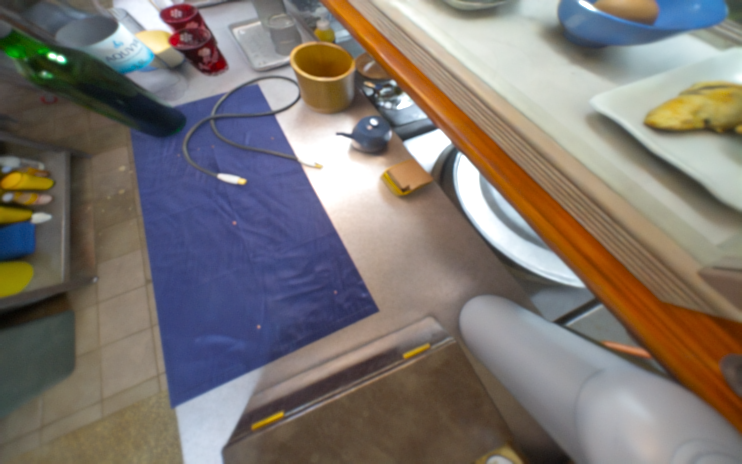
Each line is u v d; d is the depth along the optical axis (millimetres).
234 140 434
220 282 322
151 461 827
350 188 387
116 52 346
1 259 963
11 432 866
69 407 896
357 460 201
